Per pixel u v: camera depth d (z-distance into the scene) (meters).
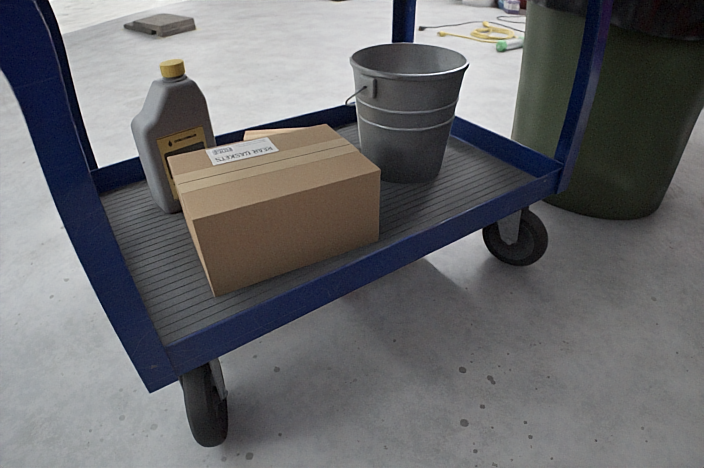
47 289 0.778
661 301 0.753
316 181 0.524
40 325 0.704
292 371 0.645
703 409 0.567
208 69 1.879
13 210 1.003
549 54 0.851
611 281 0.799
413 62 0.780
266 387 0.624
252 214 0.492
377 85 0.645
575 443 0.548
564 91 0.856
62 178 0.277
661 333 0.691
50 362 0.642
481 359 0.662
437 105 0.661
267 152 0.585
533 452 0.542
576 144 0.677
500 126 1.374
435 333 0.703
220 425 0.535
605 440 0.546
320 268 0.574
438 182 0.756
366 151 0.751
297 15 2.866
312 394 0.615
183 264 0.580
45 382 0.610
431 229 0.576
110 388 0.615
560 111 0.884
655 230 0.929
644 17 0.643
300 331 0.706
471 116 1.440
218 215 0.471
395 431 0.571
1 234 0.920
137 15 3.306
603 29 0.562
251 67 1.893
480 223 0.642
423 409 0.596
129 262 0.583
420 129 0.678
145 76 1.834
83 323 0.715
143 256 0.594
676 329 0.696
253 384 0.628
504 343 0.687
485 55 2.057
